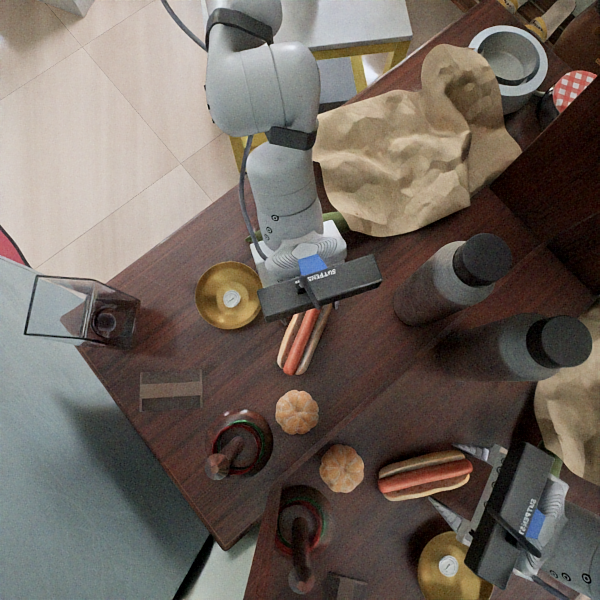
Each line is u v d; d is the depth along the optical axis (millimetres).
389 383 596
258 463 604
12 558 395
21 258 1429
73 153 1515
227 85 371
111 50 1604
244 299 664
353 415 588
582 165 536
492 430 215
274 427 626
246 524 599
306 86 378
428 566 156
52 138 1526
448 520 173
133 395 633
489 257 417
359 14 991
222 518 600
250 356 647
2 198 1477
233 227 689
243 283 665
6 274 835
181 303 662
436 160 677
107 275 1426
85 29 1621
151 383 634
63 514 496
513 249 688
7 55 1593
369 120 715
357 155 714
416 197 691
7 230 1453
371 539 210
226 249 681
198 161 1516
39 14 1632
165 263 675
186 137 1535
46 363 720
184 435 622
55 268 1429
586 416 164
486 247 419
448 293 465
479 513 161
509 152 697
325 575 213
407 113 716
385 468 286
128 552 551
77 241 1449
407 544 181
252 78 370
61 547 457
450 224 695
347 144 718
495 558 134
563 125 521
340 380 642
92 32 1619
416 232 692
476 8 783
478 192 708
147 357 644
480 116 703
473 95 687
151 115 1551
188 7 1648
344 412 632
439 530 172
